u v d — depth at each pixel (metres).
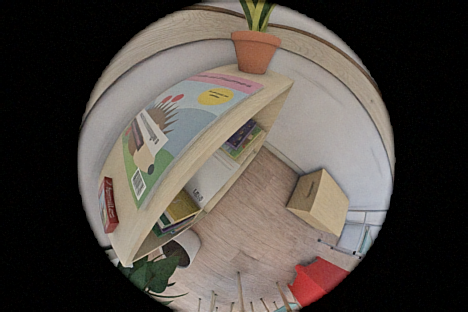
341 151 0.304
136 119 0.104
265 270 0.428
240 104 0.114
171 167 0.076
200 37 0.082
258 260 0.486
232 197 0.711
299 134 0.501
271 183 0.761
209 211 0.659
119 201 0.052
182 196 0.321
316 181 0.485
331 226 0.304
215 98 0.110
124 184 0.063
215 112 0.098
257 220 0.642
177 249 0.330
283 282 0.314
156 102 0.119
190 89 0.127
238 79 0.143
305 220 0.567
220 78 0.145
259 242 0.564
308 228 0.580
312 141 0.453
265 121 0.460
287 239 0.558
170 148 0.078
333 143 0.330
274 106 0.347
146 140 0.083
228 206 0.683
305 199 0.491
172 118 0.096
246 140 0.444
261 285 0.330
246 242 0.566
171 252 0.310
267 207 0.684
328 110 0.249
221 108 0.101
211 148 0.092
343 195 0.382
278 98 0.301
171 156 0.074
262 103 0.124
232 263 0.474
